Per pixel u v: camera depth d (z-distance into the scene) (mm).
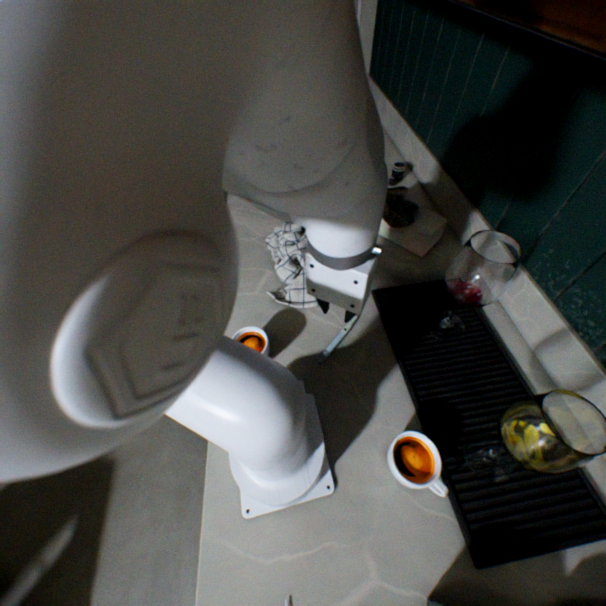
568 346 461
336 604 341
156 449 1279
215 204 66
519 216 536
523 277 534
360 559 365
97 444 57
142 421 65
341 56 90
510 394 483
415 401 474
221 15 51
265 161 110
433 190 811
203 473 1219
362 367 522
